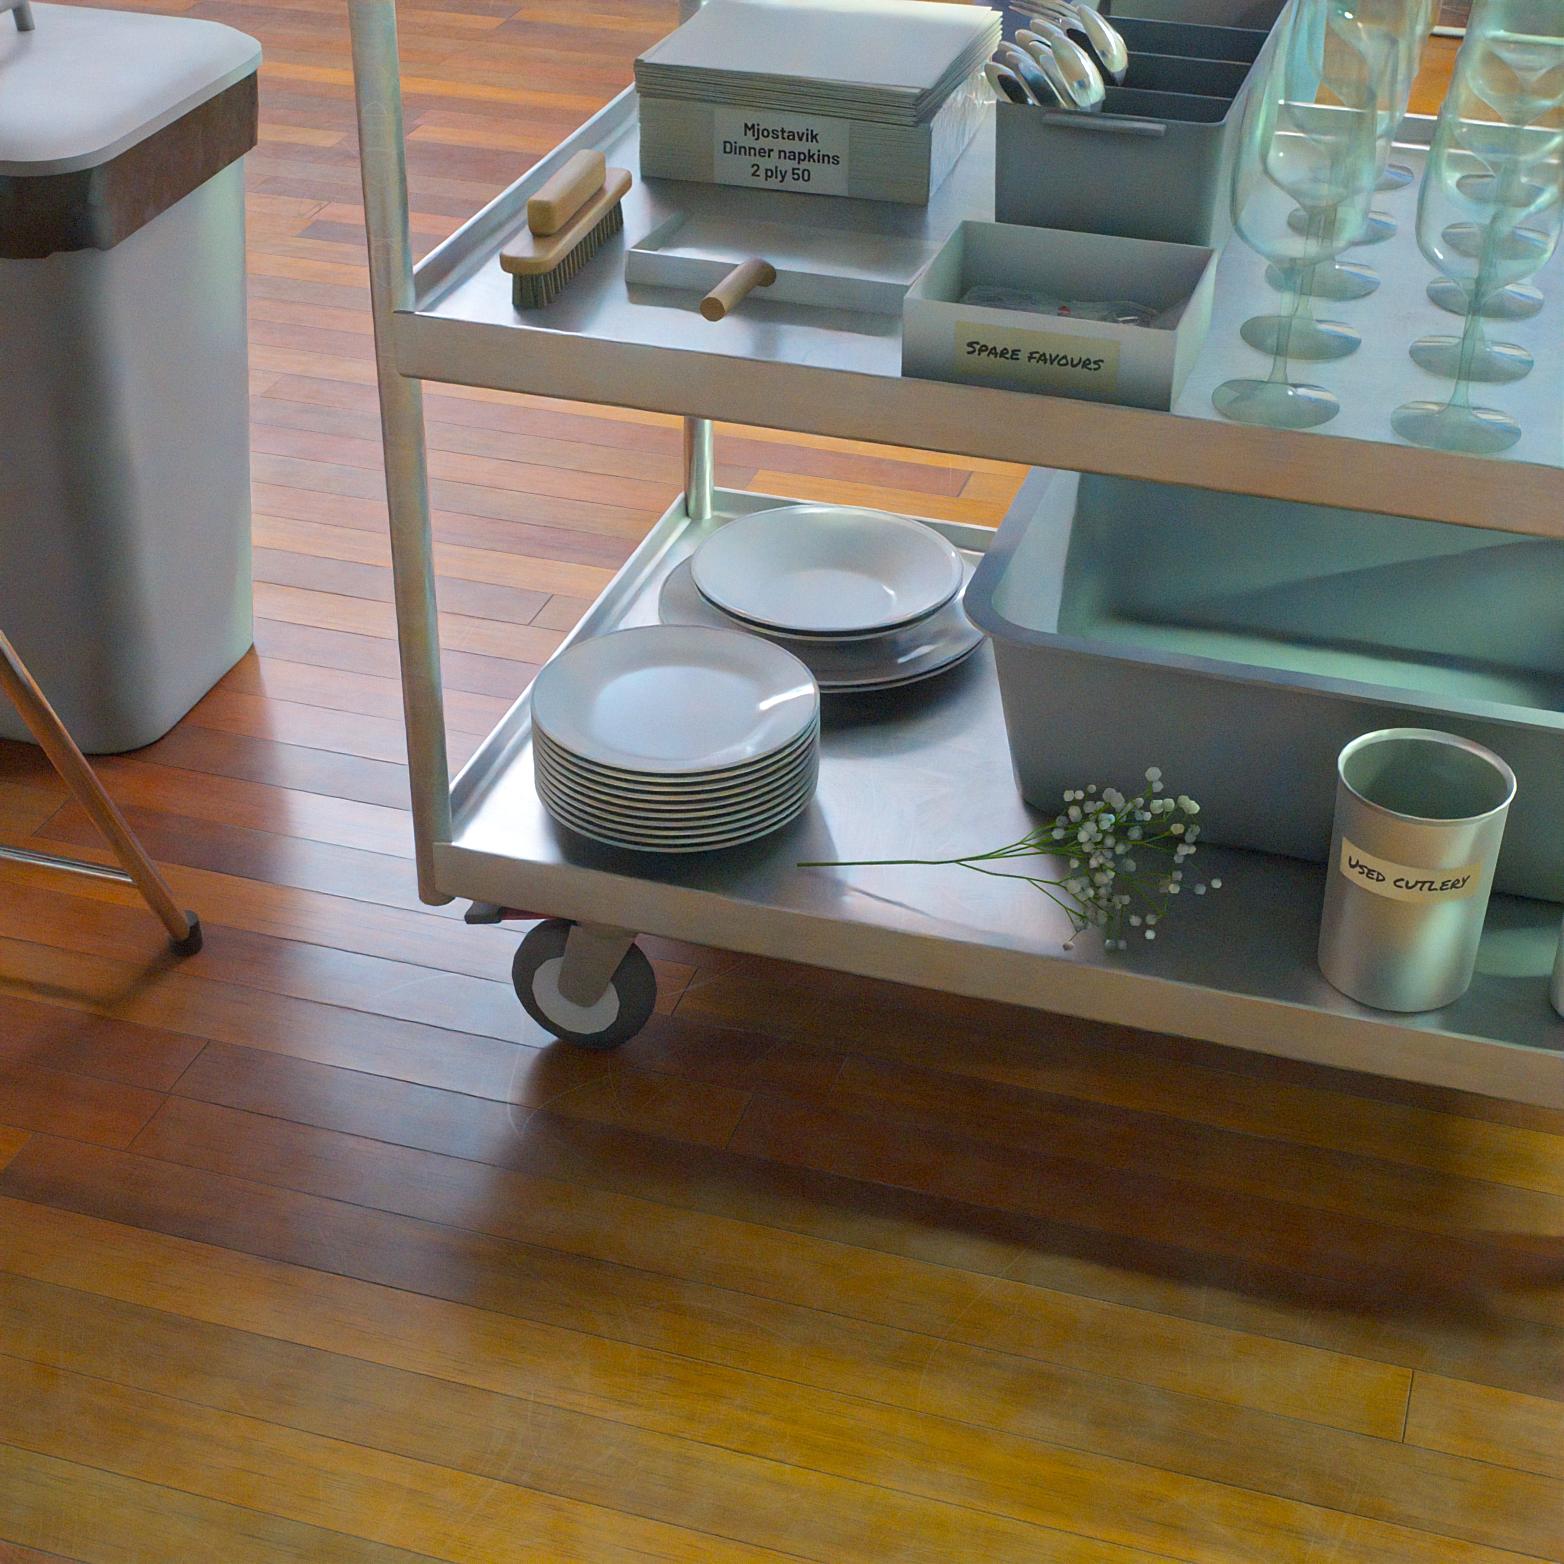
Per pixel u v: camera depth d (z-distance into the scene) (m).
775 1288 1.558
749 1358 1.509
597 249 1.595
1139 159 1.489
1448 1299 1.555
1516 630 1.870
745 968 1.830
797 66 1.665
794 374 1.402
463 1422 1.464
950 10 1.775
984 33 1.746
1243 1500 1.421
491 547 2.372
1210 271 1.453
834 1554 1.387
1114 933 1.609
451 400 2.646
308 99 3.467
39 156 1.748
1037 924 1.616
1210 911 1.630
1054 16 1.618
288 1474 1.431
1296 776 1.633
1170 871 1.667
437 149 3.301
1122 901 1.572
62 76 1.842
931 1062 1.742
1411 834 1.473
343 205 3.125
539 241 1.514
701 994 1.804
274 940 1.853
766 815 1.663
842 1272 1.570
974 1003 1.798
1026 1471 1.437
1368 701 1.560
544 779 1.684
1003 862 1.674
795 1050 1.752
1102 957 1.587
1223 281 1.562
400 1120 1.686
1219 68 1.597
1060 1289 1.559
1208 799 1.667
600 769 1.633
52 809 1.995
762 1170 1.648
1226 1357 1.513
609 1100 1.706
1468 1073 1.502
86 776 1.654
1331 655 1.900
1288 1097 1.714
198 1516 1.405
